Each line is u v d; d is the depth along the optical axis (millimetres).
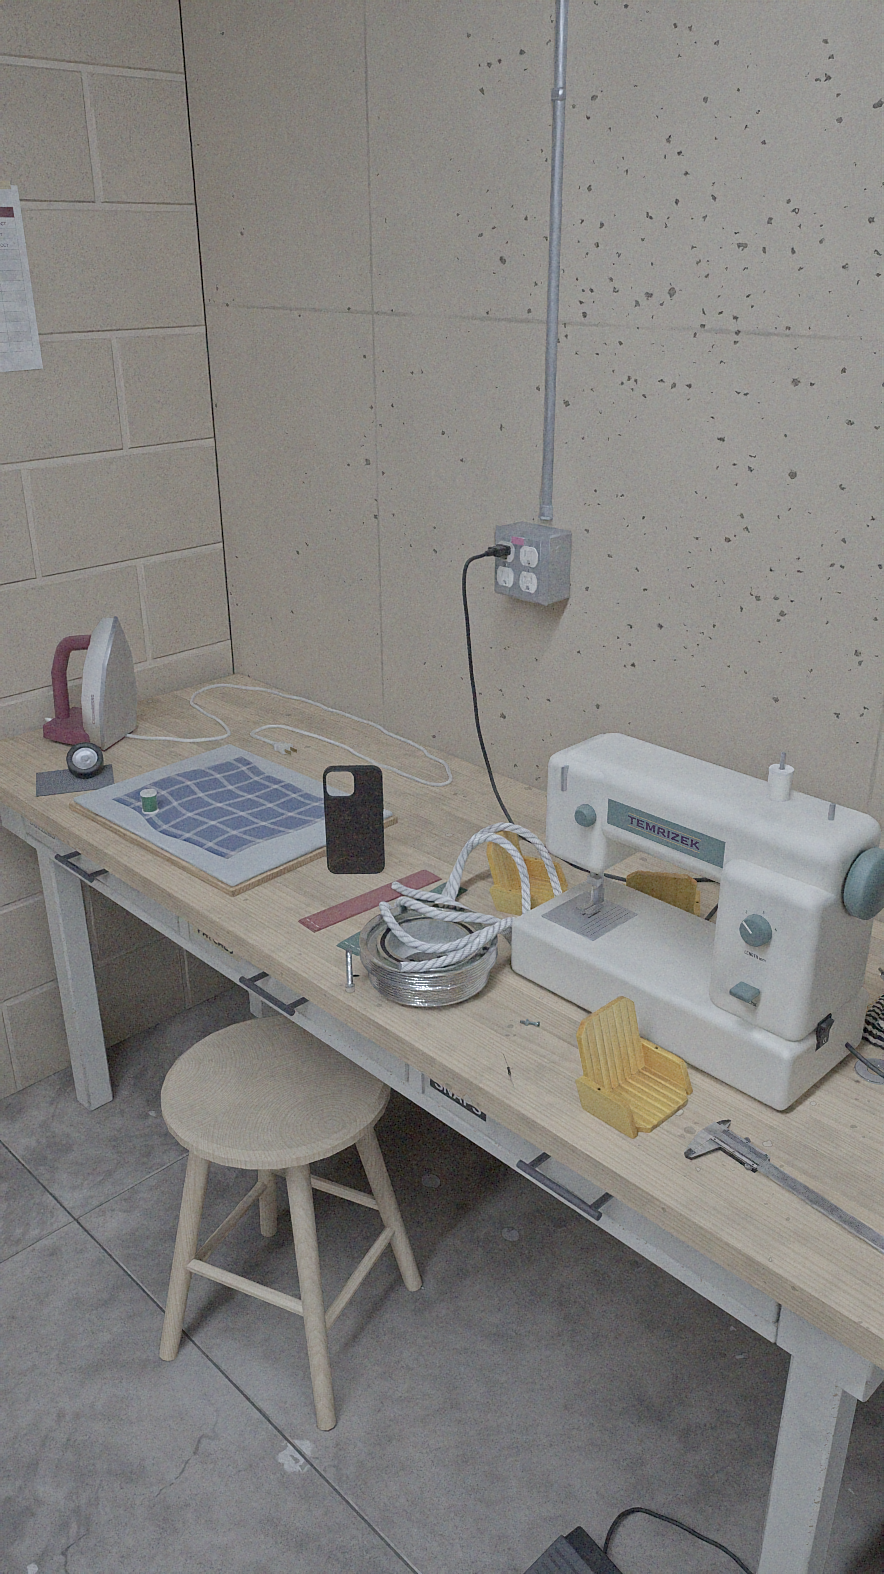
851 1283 1032
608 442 1670
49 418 2081
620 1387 1814
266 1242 2080
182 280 2181
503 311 1734
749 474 1529
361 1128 1643
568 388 1692
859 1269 1046
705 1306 1952
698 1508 1640
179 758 2091
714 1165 1164
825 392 1426
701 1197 1125
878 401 1384
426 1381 1825
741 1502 1648
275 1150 1593
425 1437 1739
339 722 2246
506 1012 1397
